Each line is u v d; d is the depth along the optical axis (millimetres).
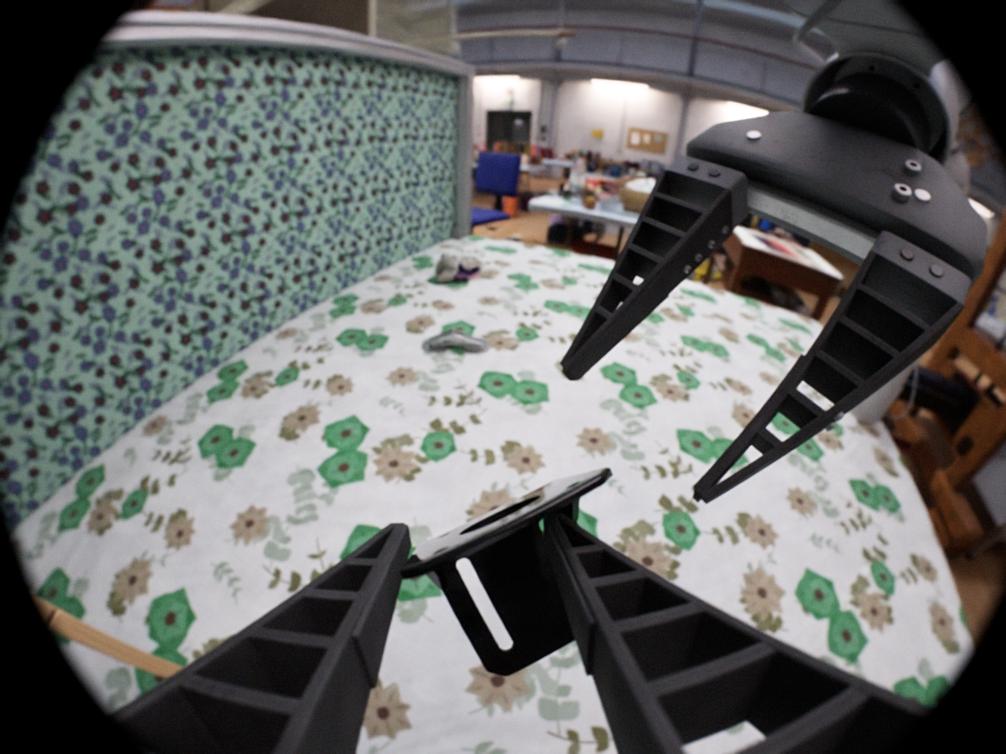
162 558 261
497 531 64
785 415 82
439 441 460
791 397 73
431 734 196
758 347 736
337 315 719
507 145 4285
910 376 1058
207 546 289
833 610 265
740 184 105
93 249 280
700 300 925
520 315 757
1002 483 890
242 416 456
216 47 315
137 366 390
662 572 326
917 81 70
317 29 427
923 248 65
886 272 70
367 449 437
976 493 1108
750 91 6040
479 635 96
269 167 516
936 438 1518
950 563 830
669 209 120
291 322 688
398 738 190
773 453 71
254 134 458
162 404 446
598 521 378
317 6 643
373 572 62
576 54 9490
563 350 657
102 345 326
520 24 9367
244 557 292
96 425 331
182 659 190
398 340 650
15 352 201
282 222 592
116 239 308
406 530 85
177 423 423
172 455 375
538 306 799
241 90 394
